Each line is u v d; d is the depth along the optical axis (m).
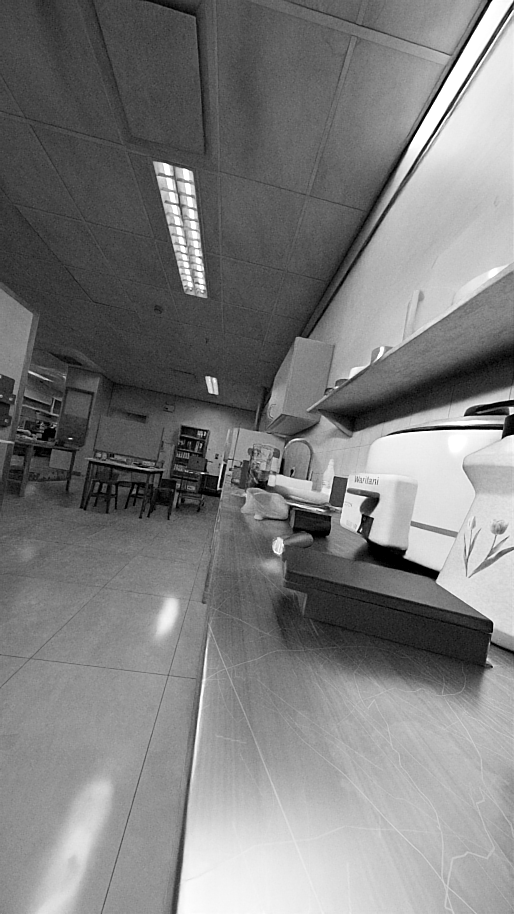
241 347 3.666
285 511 0.437
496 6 0.828
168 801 0.673
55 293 3.168
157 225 1.960
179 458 6.925
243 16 0.987
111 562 1.984
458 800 0.064
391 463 0.288
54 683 0.934
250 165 1.464
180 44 1.073
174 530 3.168
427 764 0.071
